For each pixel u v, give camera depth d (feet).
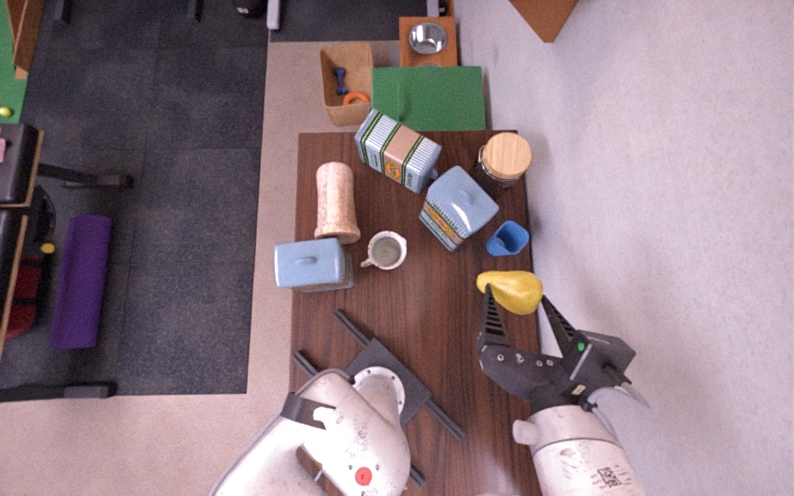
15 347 4.490
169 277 4.657
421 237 2.412
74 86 5.215
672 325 1.244
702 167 1.116
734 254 1.017
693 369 1.161
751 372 0.974
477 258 2.382
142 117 5.112
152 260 4.702
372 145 2.113
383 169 2.380
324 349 2.270
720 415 1.068
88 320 4.315
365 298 2.333
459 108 3.246
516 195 2.468
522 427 0.873
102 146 5.026
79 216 4.429
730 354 1.033
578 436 0.799
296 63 5.296
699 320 1.135
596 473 0.727
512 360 1.034
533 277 1.413
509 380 1.022
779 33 0.892
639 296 1.407
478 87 3.288
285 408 1.173
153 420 4.332
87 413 4.351
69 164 4.975
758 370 0.955
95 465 4.236
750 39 0.963
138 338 4.506
